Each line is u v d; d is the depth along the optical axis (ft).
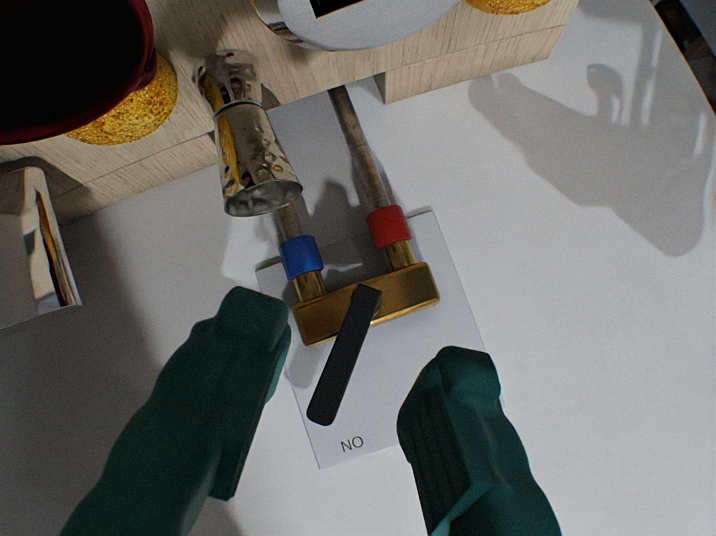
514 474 0.310
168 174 1.190
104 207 1.228
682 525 1.039
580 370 1.114
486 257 1.165
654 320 1.118
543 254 1.158
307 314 1.016
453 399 0.350
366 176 1.090
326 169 1.220
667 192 1.160
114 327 1.196
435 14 0.573
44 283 0.810
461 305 1.137
